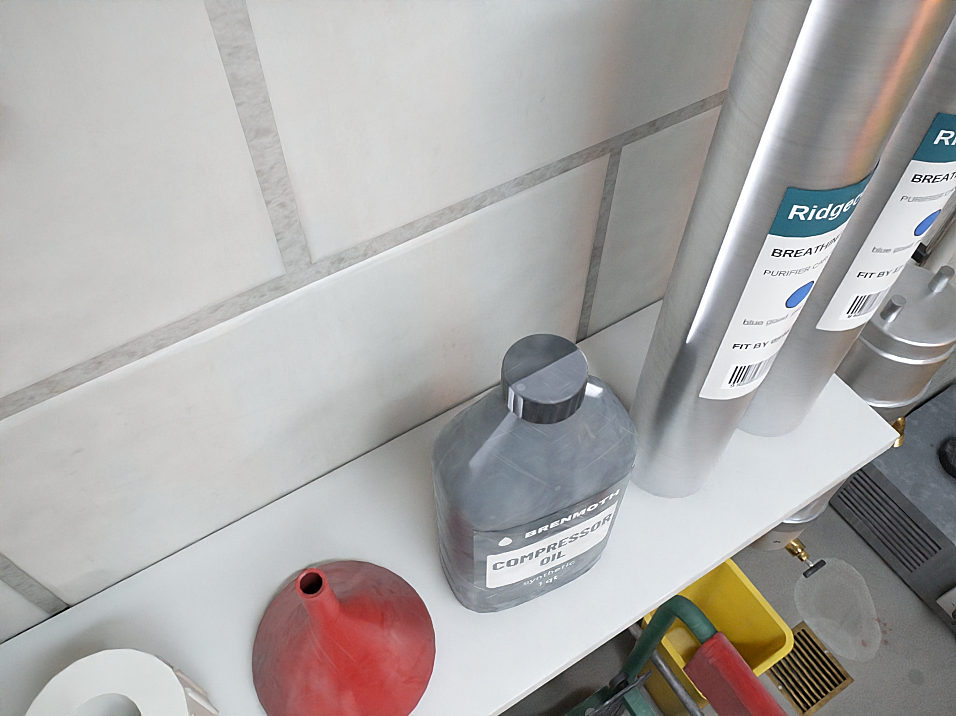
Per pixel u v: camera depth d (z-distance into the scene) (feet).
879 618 5.613
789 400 1.683
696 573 1.622
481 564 1.338
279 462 1.629
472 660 1.517
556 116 1.341
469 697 1.477
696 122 1.582
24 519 1.323
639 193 1.653
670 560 1.638
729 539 1.666
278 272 1.245
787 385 1.643
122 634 1.542
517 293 1.668
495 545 1.268
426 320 1.555
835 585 5.756
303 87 1.027
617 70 1.342
